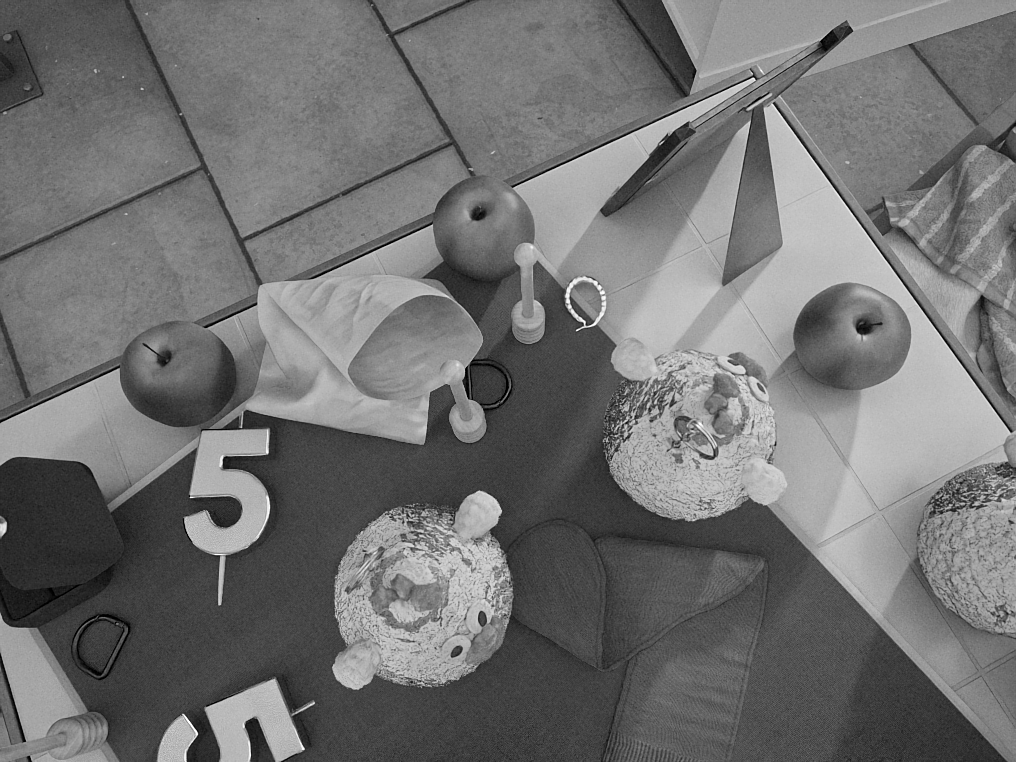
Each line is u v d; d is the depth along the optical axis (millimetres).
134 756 433
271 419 488
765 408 404
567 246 522
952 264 750
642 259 518
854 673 436
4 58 1431
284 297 455
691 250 519
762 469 387
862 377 447
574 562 452
